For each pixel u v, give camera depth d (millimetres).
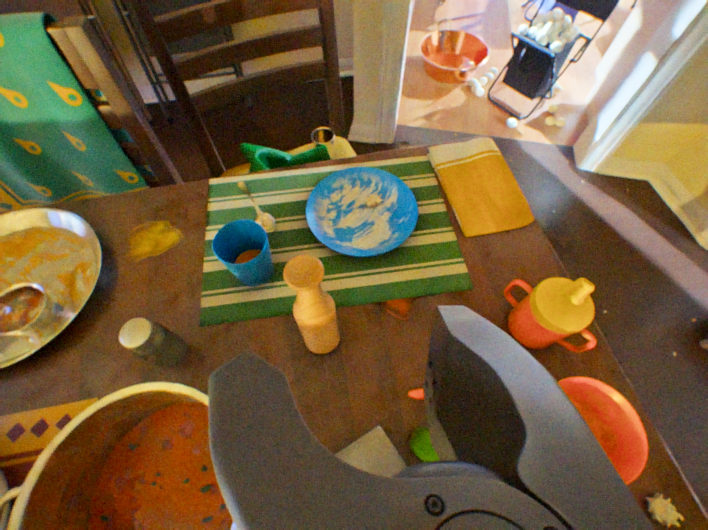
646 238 1481
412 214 578
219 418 99
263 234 493
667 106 1353
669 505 392
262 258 473
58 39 517
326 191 609
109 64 556
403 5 1207
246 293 529
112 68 563
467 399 126
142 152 677
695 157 1447
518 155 1712
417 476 91
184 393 341
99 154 669
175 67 806
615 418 418
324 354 487
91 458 365
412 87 1963
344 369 477
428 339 497
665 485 413
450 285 535
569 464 81
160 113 1862
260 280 519
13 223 579
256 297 526
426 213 601
